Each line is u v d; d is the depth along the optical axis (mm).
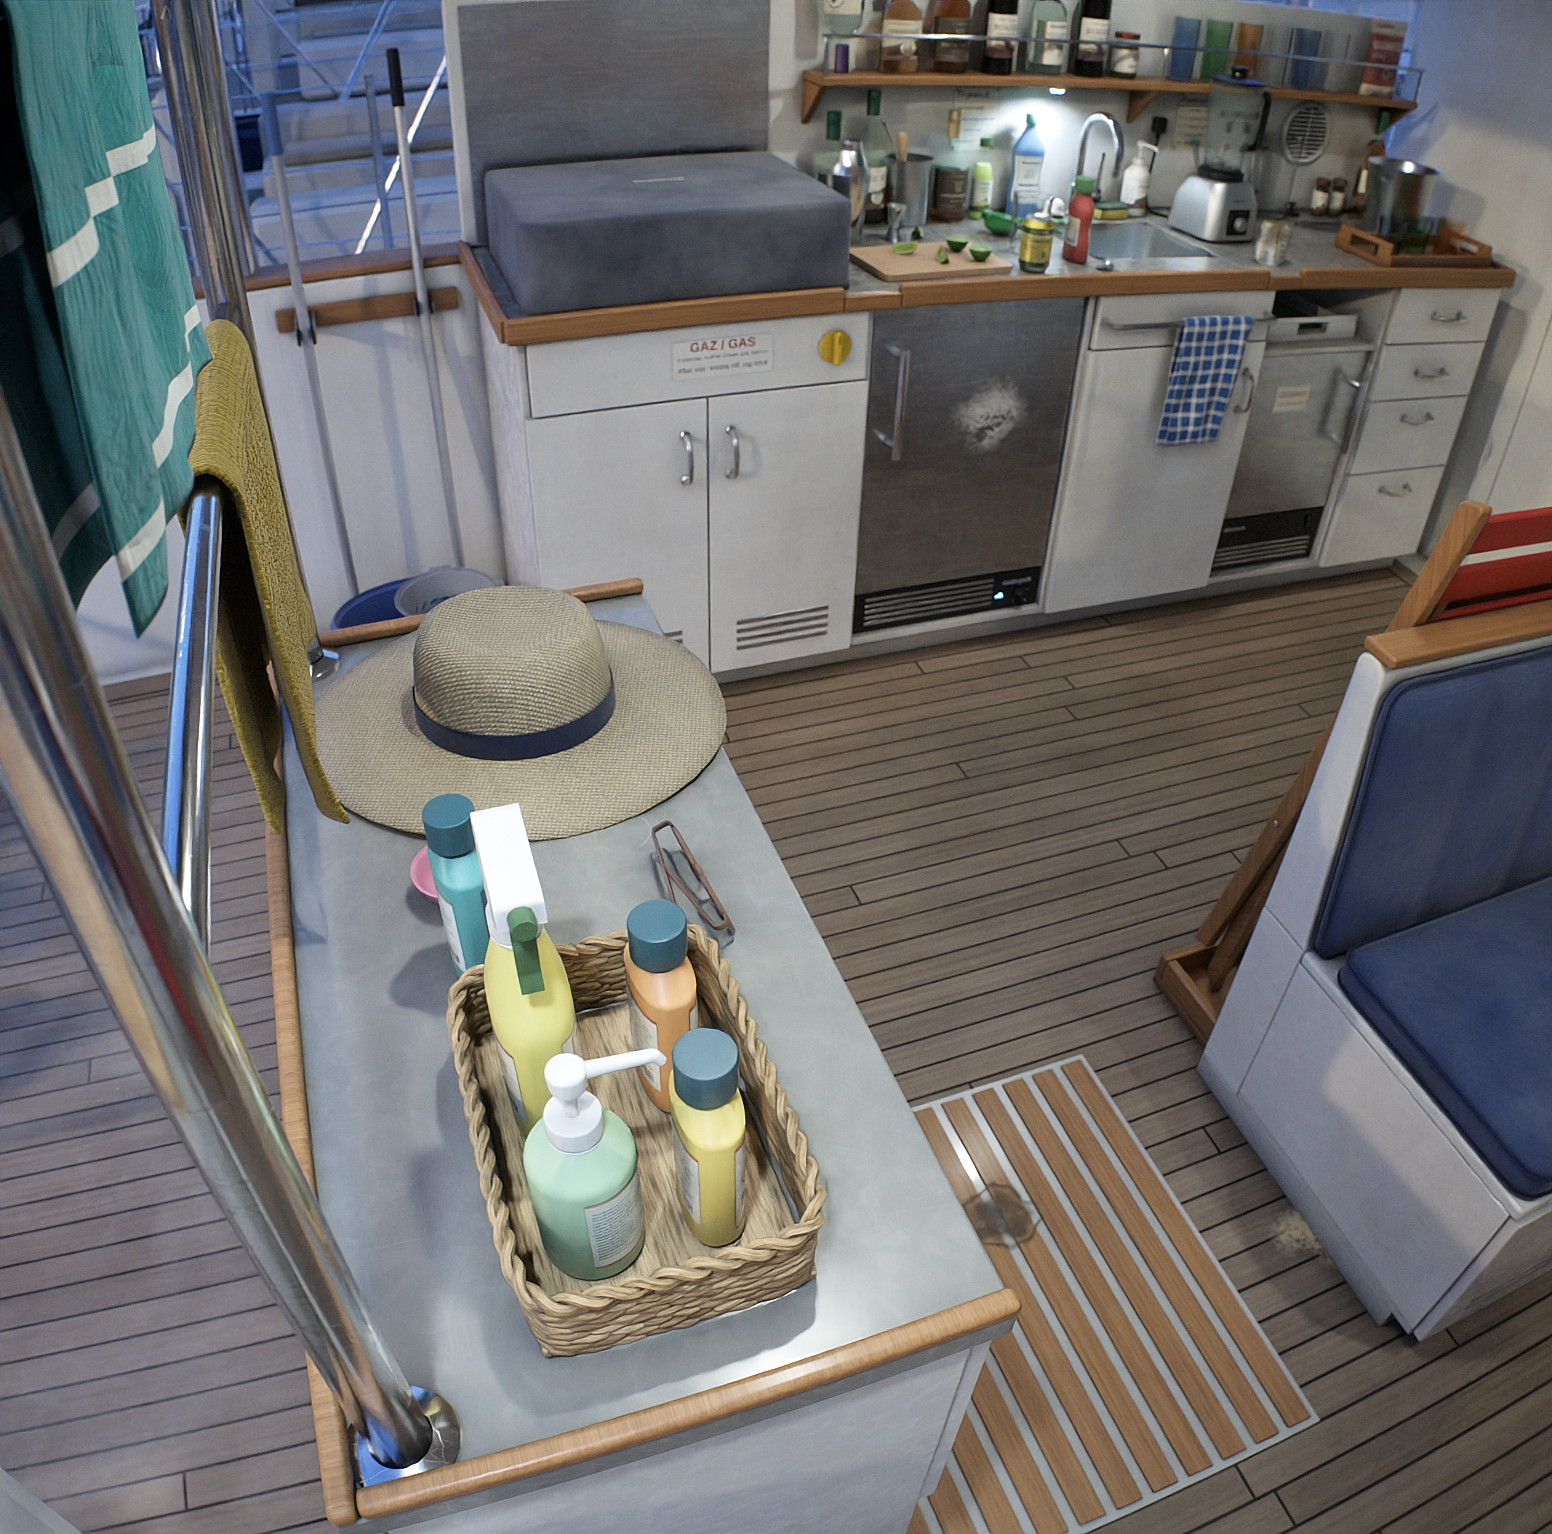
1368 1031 1563
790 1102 870
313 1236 489
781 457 2433
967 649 2970
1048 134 2754
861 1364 703
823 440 2441
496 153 2373
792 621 2697
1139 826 2479
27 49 314
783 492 2485
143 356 460
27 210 449
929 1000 2108
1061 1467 1475
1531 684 1484
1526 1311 1631
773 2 2364
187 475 508
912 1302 750
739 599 2613
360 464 2725
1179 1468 1474
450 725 1126
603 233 2047
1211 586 3194
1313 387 2844
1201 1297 1670
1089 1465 1481
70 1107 1850
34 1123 1820
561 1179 678
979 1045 2033
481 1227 781
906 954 2191
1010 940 2223
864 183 2448
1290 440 2927
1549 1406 1513
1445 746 1480
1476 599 1567
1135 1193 1809
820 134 2582
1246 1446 1494
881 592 2777
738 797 1131
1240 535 3077
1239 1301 1664
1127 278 2420
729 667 2717
